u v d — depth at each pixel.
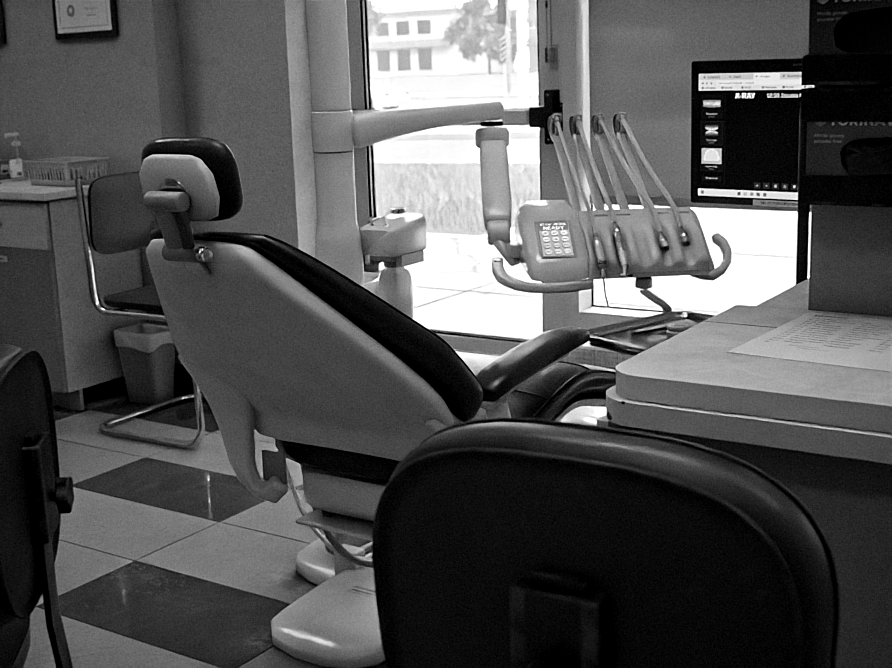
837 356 1.471
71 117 4.695
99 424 4.260
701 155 2.826
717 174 2.810
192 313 1.968
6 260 4.400
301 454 2.266
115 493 3.548
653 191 3.816
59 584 2.920
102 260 4.460
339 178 2.761
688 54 3.666
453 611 0.955
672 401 1.399
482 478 0.921
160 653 2.554
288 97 4.240
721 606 0.837
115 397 4.612
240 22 4.293
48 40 4.683
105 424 4.186
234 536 3.190
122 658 2.536
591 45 3.834
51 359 4.369
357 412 2.035
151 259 1.886
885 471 1.318
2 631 1.567
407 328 1.870
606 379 2.498
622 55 3.783
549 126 3.033
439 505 0.946
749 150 2.749
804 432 1.309
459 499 0.935
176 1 4.439
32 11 4.701
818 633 0.825
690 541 0.840
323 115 2.729
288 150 4.287
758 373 1.408
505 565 0.920
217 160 1.733
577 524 0.881
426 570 0.963
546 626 0.887
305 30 4.272
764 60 2.687
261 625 2.670
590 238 2.552
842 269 1.707
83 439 4.090
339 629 2.517
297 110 4.276
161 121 4.437
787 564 0.820
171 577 2.941
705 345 1.554
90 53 4.568
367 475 2.185
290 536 3.177
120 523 3.308
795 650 0.815
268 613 2.729
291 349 1.927
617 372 1.447
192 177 1.738
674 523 0.844
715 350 1.526
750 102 2.725
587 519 0.876
